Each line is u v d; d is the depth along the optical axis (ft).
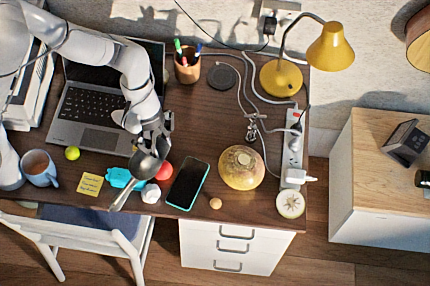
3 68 3.018
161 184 4.899
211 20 5.330
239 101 5.323
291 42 5.513
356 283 6.999
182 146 5.081
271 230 5.057
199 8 5.187
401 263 7.147
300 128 4.996
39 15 3.123
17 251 6.985
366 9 4.960
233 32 5.464
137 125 4.036
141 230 5.673
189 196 4.825
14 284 6.797
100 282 6.856
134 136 5.060
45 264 6.926
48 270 6.894
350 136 6.354
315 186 7.587
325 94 6.328
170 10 5.258
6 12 2.824
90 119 5.116
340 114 6.704
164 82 5.258
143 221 5.718
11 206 7.254
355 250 7.199
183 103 5.293
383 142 6.092
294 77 5.407
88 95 5.232
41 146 5.015
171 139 5.109
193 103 5.298
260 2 5.023
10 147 4.426
